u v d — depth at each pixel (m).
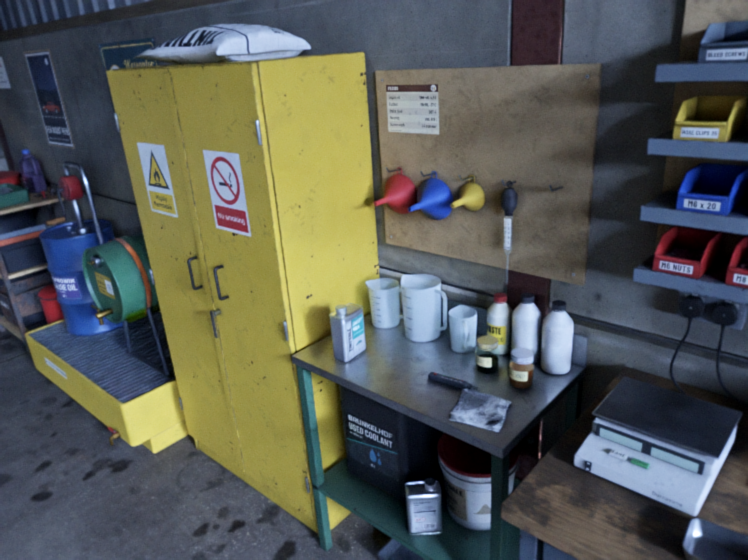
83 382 2.976
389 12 1.837
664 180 1.431
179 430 2.956
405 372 1.796
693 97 1.294
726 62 1.133
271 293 1.939
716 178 1.345
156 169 2.191
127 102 2.174
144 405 2.771
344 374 1.809
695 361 1.546
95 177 3.757
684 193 1.255
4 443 3.047
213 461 2.798
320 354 1.937
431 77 1.785
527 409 1.578
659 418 1.295
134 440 2.775
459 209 1.875
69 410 3.297
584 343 1.726
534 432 1.995
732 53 1.121
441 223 1.943
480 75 1.672
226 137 1.823
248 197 1.848
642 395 1.379
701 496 1.140
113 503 2.578
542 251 1.722
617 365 1.703
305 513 2.286
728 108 1.285
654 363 1.625
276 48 1.946
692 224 1.255
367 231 2.137
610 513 1.170
